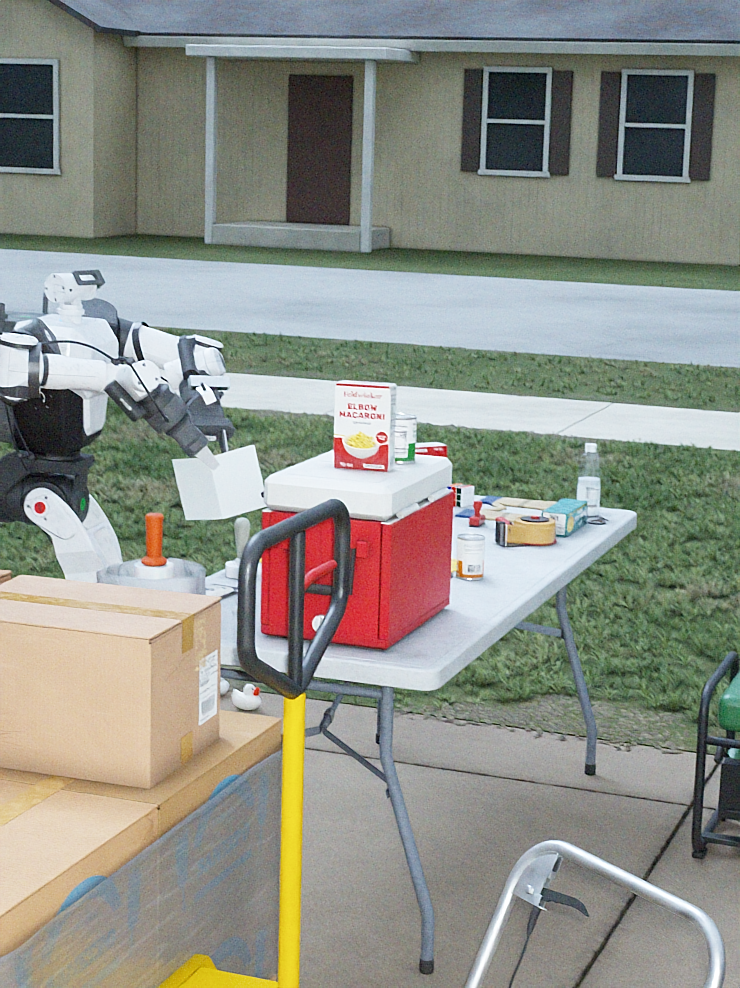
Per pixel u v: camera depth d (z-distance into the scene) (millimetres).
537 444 11038
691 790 5480
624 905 4667
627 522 5476
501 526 5083
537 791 5436
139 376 4088
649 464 10473
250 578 2815
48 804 3154
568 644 5538
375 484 4025
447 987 4198
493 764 5652
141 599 3432
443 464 4326
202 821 3333
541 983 4230
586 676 6484
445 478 4331
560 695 6332
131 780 3243
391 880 4775
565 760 5706
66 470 4536
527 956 4365
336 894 4680
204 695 3424
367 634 4063
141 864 3125
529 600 4563
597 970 4303
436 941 4430
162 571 4168
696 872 4882
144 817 3122
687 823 5221
